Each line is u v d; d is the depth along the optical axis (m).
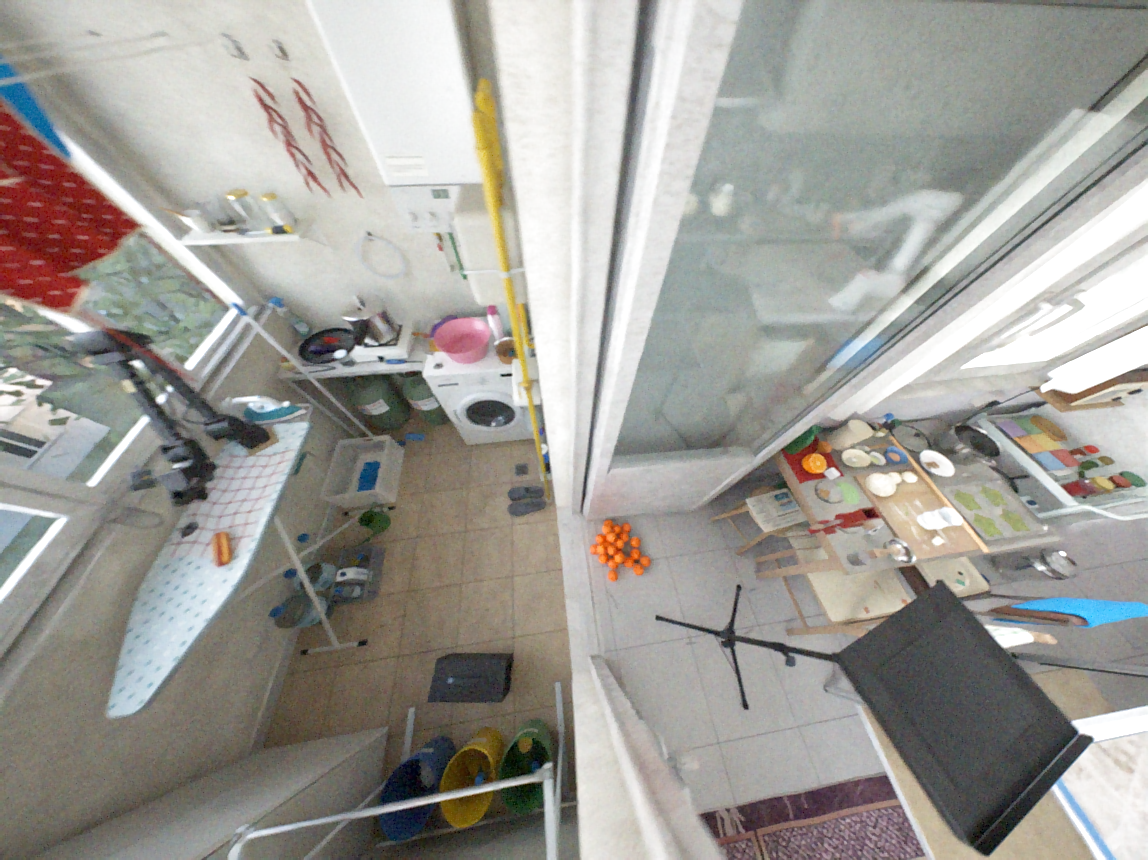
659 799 0.427
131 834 0.819
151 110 1.076
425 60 0.887
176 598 1.004
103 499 1.003
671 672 1.602
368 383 2.052
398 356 1.727
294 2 0.933
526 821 1.230
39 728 0.842
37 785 0.830
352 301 1.581
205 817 0.848
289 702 1.505
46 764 0.848
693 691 1.561
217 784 1.061
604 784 0.589
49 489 0.898
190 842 0.740
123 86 1.024
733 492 2.180
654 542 1.973
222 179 1.256
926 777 0.562
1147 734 0.863
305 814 0.960
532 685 1.561
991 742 0.589
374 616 1.713
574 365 0.777
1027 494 1.740
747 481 2.231
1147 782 0.810
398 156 1.058
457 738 1.446
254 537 1.116
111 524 1.004
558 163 0.471
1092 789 0.801
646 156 0.417
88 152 1.073
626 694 1.546
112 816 0.955
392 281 1.714
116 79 1.010
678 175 0.398
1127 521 2.122
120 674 0.893
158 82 1.027
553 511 2.074
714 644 1.675
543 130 0.436
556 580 1.836
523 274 0.718
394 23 0.826
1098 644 1.713
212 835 0.756
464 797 1.248
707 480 1.564
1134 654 1.690
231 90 1.062
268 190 1.305
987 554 1.976
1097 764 0.827
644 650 1.653
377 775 1.309
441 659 1.437
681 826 0.373
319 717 1.477
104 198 0.769
